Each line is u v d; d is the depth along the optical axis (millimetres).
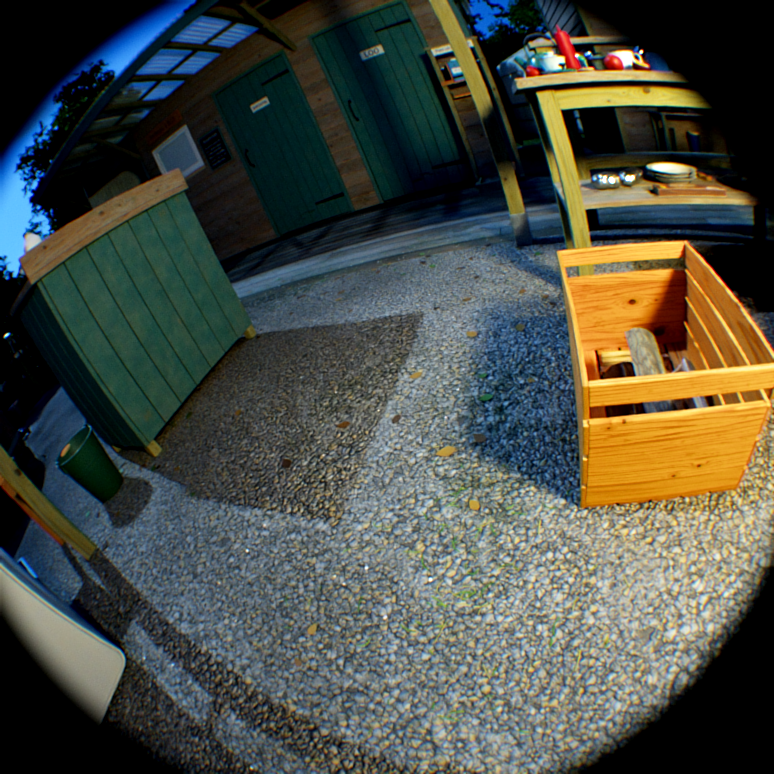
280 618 694
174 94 3257
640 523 569
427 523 773
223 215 4319
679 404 653
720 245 1110
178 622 741
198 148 3737
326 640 628
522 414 907
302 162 3623
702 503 522
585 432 539
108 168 4158
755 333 402
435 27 2314
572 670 428
